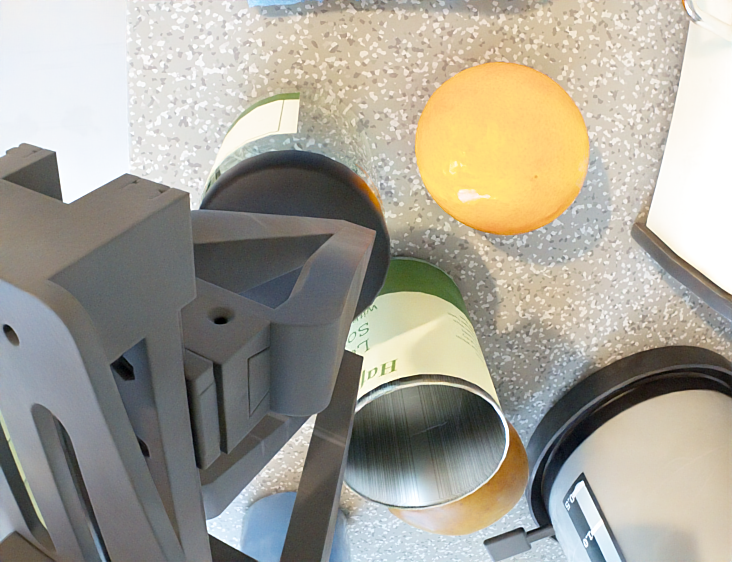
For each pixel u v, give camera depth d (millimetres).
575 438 404
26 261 64
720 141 277
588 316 388
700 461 336
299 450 435
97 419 65
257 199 224
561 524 401
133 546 78
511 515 479
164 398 87
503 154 255
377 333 307
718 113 274
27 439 79
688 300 384
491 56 307
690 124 297
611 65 308
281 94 297
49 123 402
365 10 294
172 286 81
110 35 375
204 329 101
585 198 347
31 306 61
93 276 68
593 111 321
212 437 101
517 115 253
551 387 415
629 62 307
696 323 394
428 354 286
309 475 172
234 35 298
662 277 375
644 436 365
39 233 69
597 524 359
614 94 316
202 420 97
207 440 100
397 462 333
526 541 434
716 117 276
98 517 79
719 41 264
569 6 292
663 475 341
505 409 423
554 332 393
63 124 403
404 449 341
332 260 125
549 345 398
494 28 299
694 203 301
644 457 356
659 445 355
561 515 400
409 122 324
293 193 223
